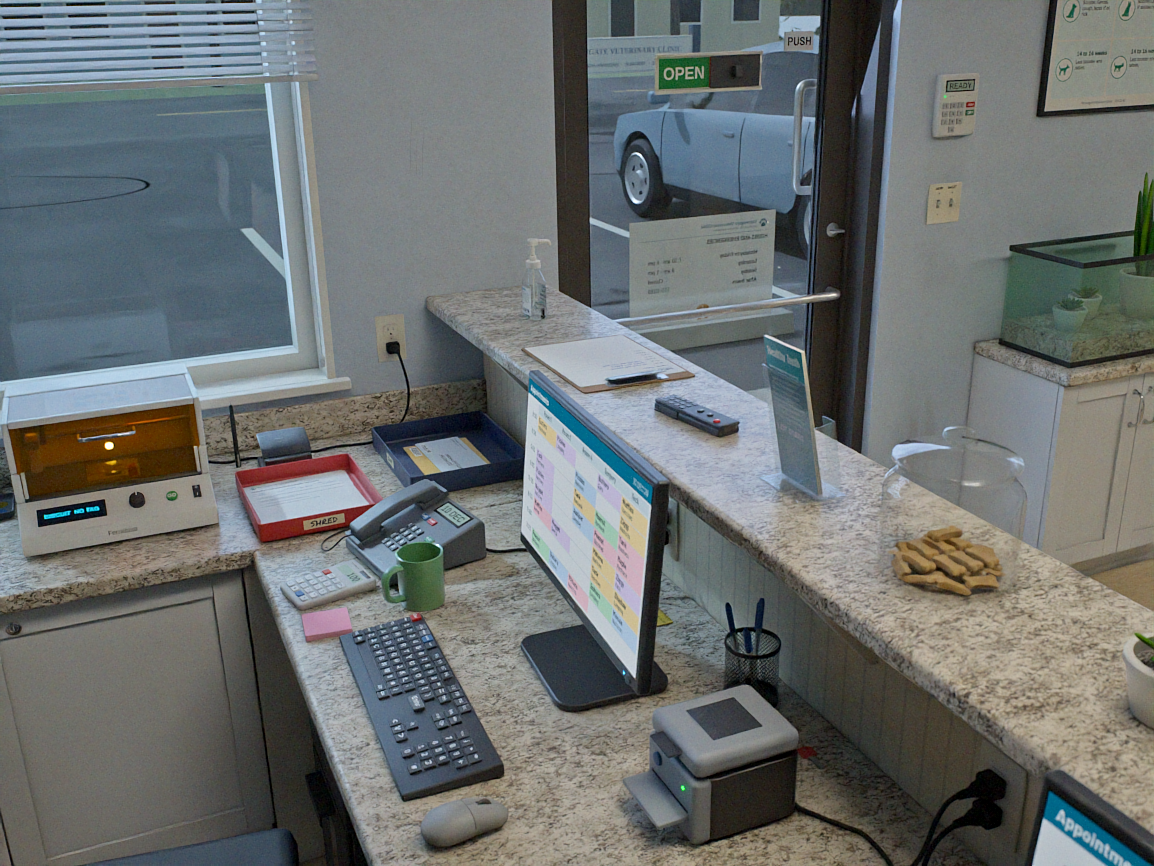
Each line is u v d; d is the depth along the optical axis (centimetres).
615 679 173.2
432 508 219.4
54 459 238.2
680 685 173.7
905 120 316.7
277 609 198.2
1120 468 342.4
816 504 158.3
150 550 220.6
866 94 317.4
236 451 258.2
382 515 215.9
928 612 130.0
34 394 232.2
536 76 271.3
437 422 274.7
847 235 333.3
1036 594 133.4
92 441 223.2
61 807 225.3
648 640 149.5
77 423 237.8
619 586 155.4
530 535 190.5
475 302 269.5
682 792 139.9
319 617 193.1
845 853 138.9
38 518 220.1
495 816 142.6
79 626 215.4
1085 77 335.0
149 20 231.9
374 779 153.9
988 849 136.7
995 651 122.0
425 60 259.9
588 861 138.4
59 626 213.1
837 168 327.0
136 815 232.3
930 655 121.5
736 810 140.4
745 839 141.6
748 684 164.8
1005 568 131.5
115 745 225.7
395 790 151.7
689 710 144.9
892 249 328.8
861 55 316.2
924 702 143.8
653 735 142.3
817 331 342.3
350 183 261.9
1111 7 330.7
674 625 190.5
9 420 217.6
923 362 346.8
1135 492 348.6
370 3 251.3
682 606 196.4
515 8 264.3
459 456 260.9
